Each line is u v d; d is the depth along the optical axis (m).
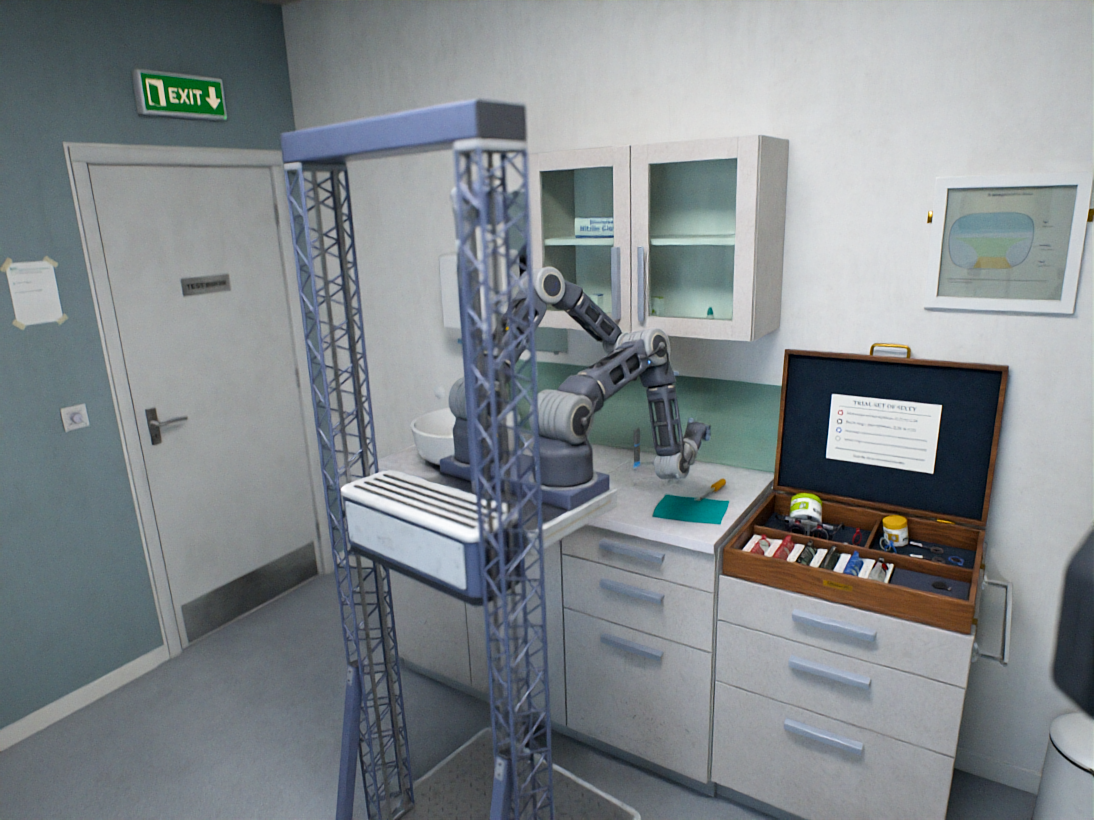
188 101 2.789
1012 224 1.872
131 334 2.766
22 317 2.443
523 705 2.519
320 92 3.120
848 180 2.067
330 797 2.293
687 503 2.188
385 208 3.077
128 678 2.899
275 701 2.763
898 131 1.967
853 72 1.991
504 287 2.835
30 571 2.558
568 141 2.526
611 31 2.342
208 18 2.857
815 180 2.116
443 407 3.178
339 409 1.630
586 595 2.237
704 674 2.067
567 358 2.754
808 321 2.227
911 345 2.083
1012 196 1.857
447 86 2.748
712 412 2.480
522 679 1.541
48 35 2.400
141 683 2.894
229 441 3.180
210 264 3.004
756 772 2.075
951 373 2.012
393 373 3.299
